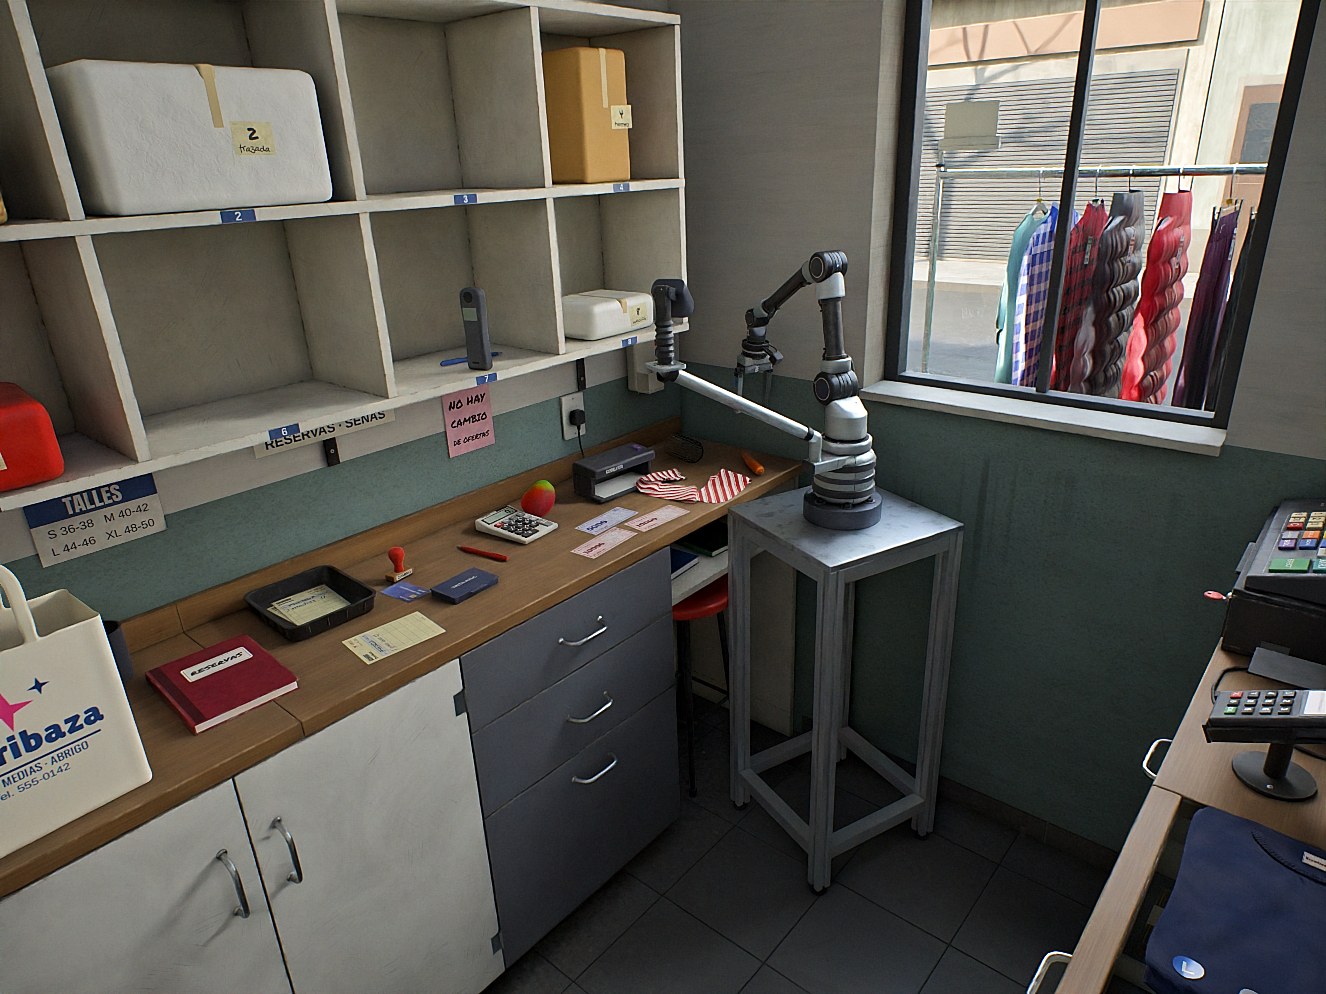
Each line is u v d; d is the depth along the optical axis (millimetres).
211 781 1209
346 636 1529
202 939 1254
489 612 1592
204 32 1386
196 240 1444
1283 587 1281
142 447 1213
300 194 1310
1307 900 885
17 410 1100
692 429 2553
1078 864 2133
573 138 1784
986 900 2041
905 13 1899
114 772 1144
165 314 1433
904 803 2157
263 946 1336
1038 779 2156
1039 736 2116
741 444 2448
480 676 1563
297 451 1670
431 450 1909
